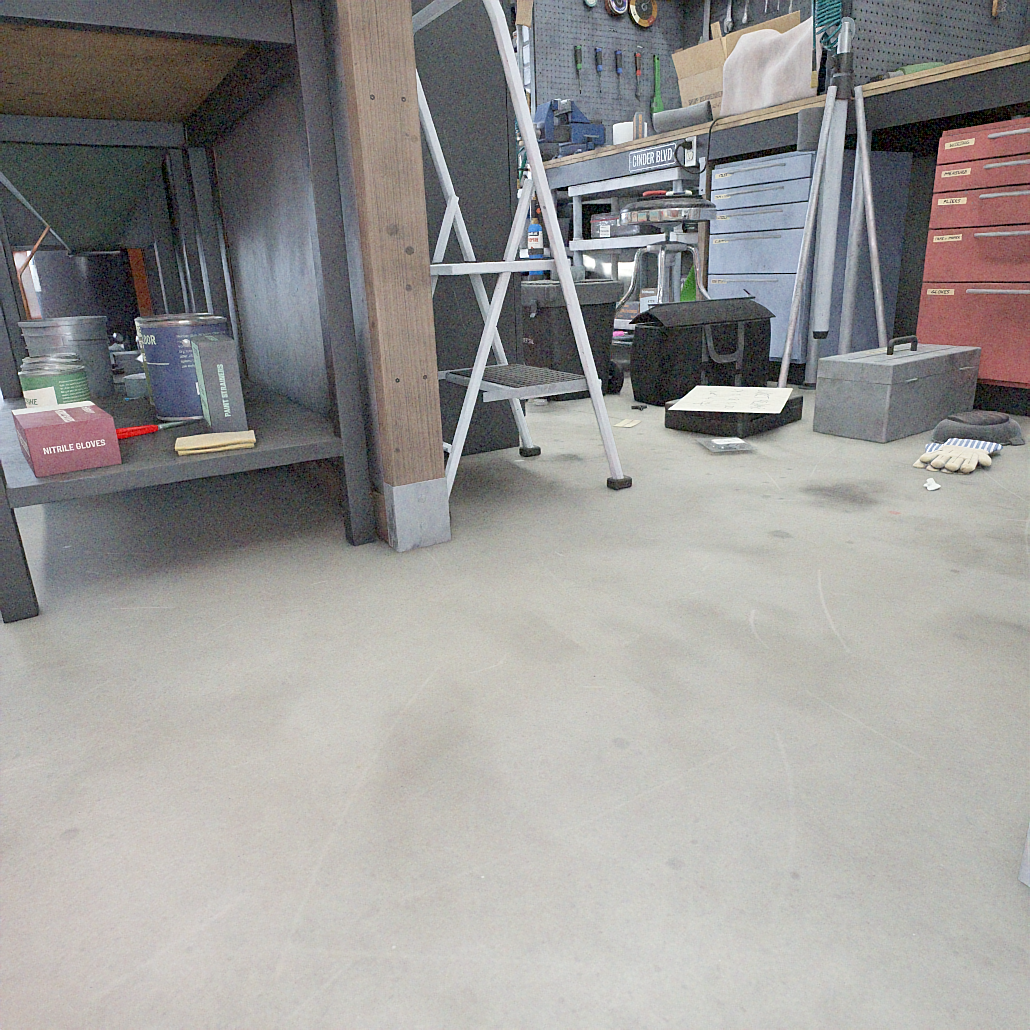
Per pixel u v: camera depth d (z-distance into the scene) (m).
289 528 1.502
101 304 3.426
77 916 0.607
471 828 0.684
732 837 0.660
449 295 1.876
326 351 1.302
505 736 0.814
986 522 1.376
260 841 0.679
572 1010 0.514
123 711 0.892
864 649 0.959
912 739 0.781
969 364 2.115
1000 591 1.102
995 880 0.604
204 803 0.731
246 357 2.173
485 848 0.660
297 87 1.169
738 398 2.215
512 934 0.574
